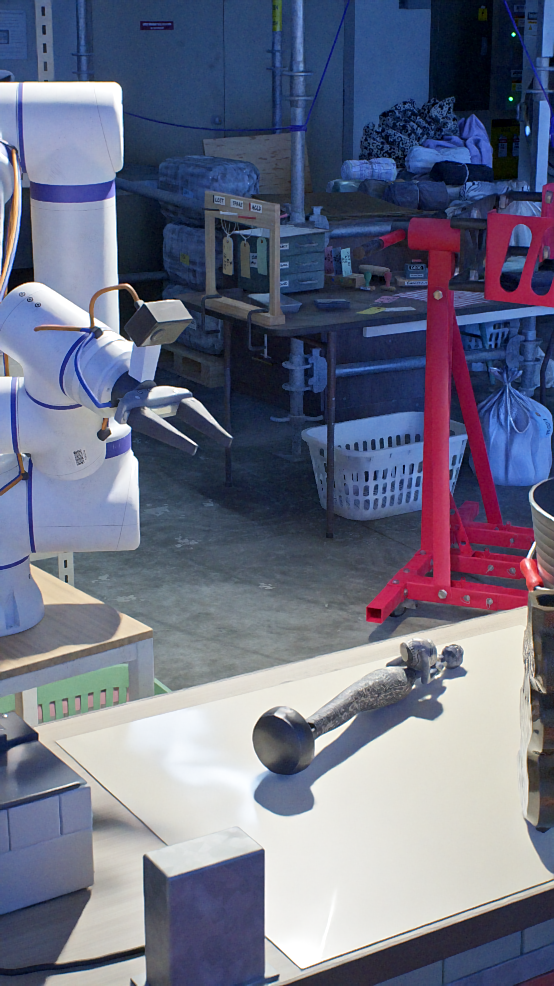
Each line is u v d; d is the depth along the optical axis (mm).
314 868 1590
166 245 7743
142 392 1922
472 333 7790
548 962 1619
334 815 1694
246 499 5860
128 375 1936
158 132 10127
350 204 7006
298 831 1661
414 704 1961
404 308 5461
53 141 2385
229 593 4931
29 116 2373
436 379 4666
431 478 4845
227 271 5314
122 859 1610
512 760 1817
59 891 1532
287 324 5196
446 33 11039
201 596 4906
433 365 4673
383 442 6615
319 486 5726
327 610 4794
